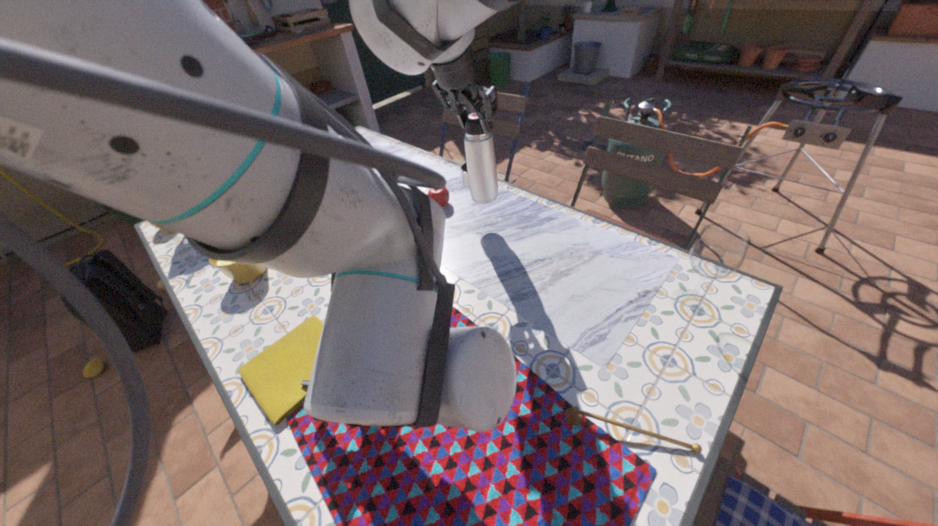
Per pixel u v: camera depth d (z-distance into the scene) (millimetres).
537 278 739
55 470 1270
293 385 599
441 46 362
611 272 730
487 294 720
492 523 438
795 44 3009
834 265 1595
